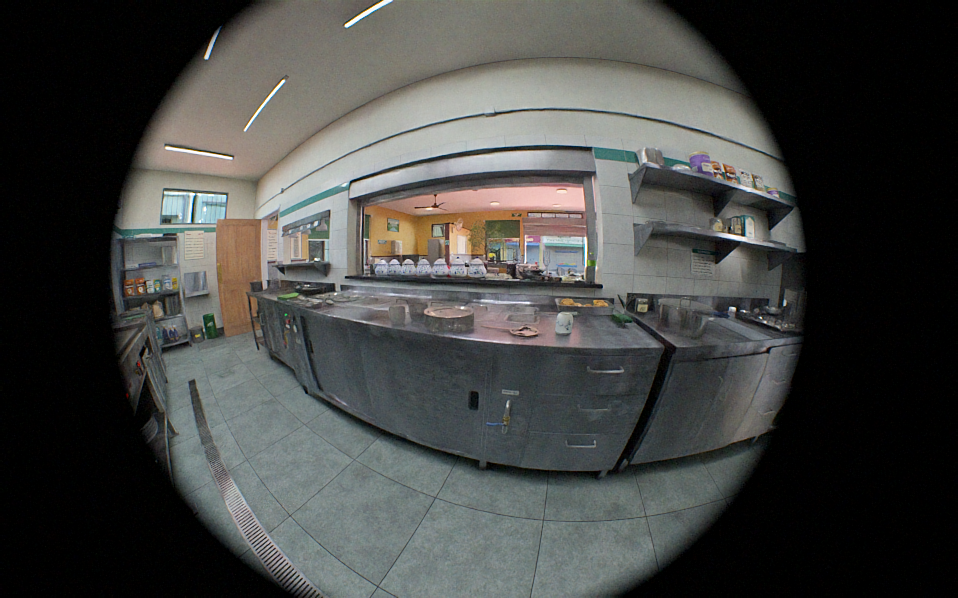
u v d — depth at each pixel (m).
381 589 0.238
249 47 0.470
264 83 0.903
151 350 0.436
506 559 0.398
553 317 1.082
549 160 1.286
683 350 0.549
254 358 1.921
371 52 1.025
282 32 0.507
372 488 0.776
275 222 3.589
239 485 0.447
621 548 0.288
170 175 1.143
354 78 1.306
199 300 2.019
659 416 0.594
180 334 1.596
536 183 1.432
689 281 0.985
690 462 0.519
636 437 0.681
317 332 1.268
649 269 1.118
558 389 0.727
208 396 0.967
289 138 1.993
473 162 1.477
